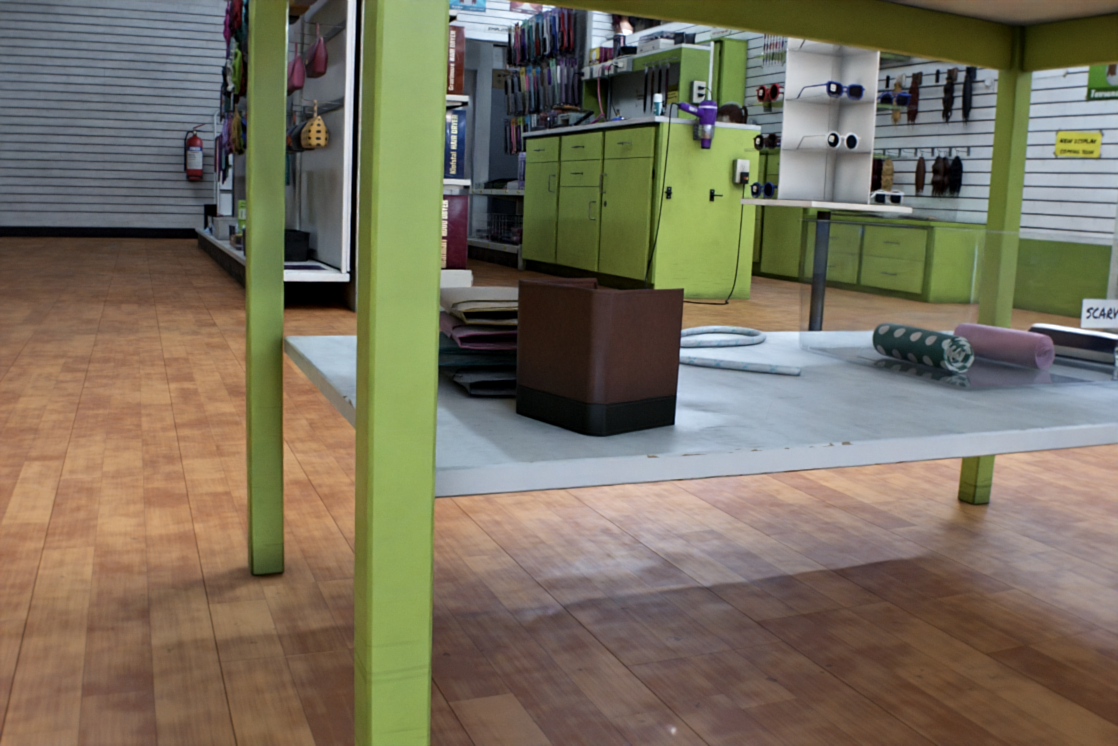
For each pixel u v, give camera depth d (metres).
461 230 4.105
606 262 5.535
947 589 1.251
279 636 1.044
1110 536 1.483
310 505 1.495
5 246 7.402
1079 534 1.490
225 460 1.719
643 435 0.743
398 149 0.548
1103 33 1.377
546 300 0.757
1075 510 1.618
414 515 0.586
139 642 1.007
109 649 0.986
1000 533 1.486
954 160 5.869
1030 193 5.479
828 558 1.356
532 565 1.290
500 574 1.254
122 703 0.882
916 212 6.338
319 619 1.092
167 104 9.087
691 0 1.306
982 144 5.796
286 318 3.692
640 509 1.549
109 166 8.988
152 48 8.953
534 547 1.358
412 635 0.598
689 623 1.126
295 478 1.632
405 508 0.584
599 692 0.956
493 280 5.818
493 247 7.206
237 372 2.557
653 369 0.756
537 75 7.329
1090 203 5.106
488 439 0.711
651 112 6.247
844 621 1.144
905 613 1.171
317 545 1.325
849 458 0.751
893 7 1.427
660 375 0.762
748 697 0.955
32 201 8.790
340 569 1.244
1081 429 0.845
